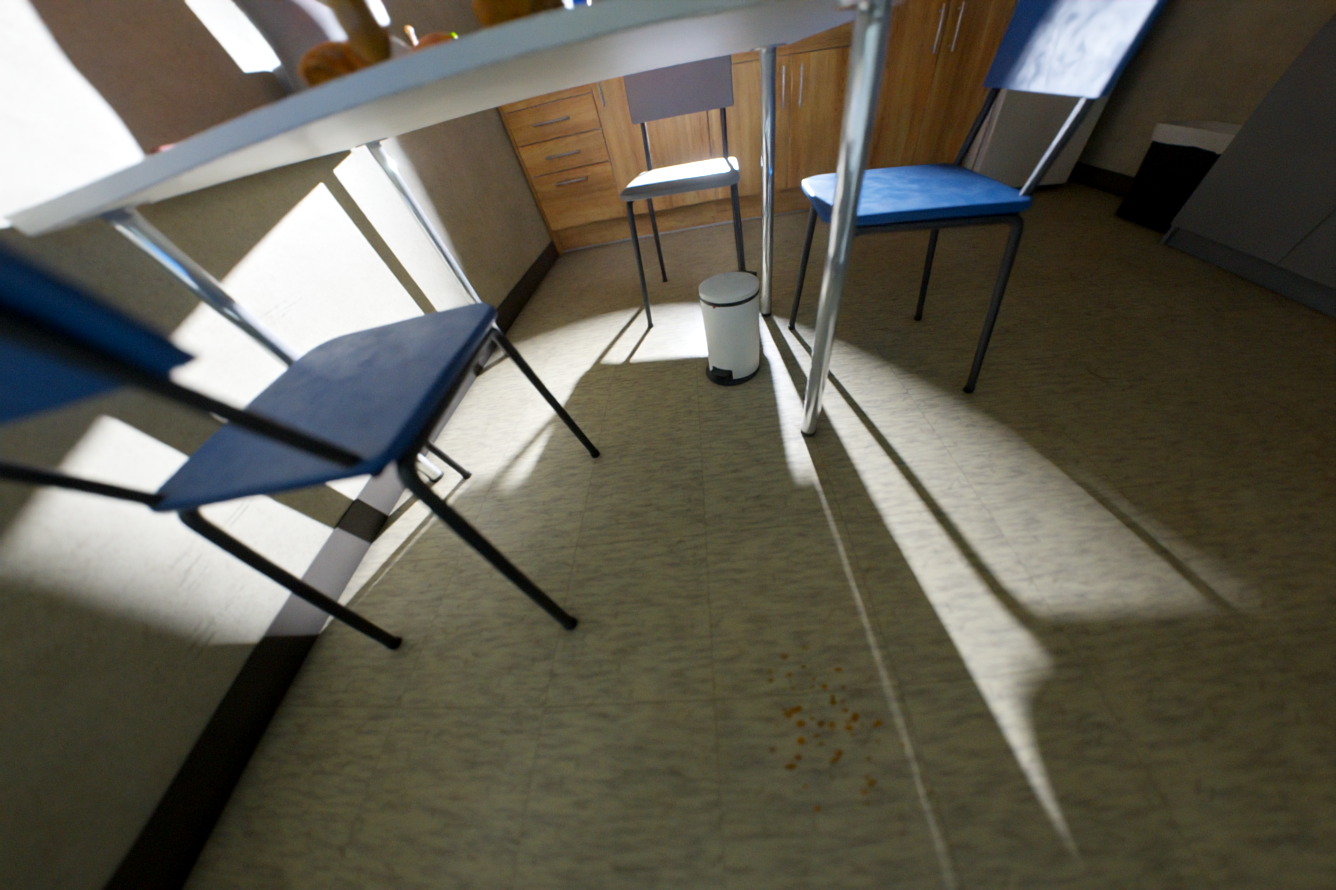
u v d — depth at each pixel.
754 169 1.837
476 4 0.282
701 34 0.398
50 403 0.200
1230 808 0.357
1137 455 0.688
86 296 0.155
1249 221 1.001
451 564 0.759
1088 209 1.601
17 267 0.136
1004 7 1.331
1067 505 0.644
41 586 0.370
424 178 1.106
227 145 0.326
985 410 0.831
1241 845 0.337
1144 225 1.407
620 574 0.689
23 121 0.375
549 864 0.427
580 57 0.386
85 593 0.403
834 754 0.465
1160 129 1.249
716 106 1.077
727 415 0.948
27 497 0.367
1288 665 0.428
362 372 0.465
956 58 1.476
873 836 0.406
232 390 0.592
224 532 0.413
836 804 0.431
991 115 1.603
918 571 0.609
